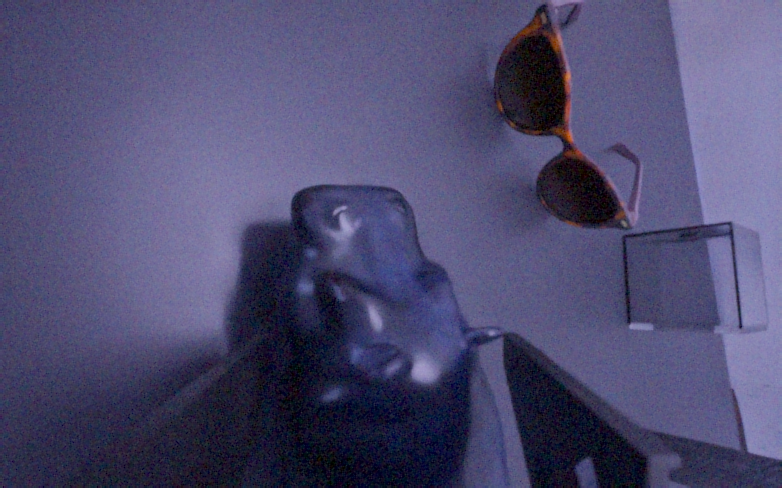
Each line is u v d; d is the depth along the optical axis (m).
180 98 0.143
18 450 0.110
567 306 0.285
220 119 0.151
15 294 0.113
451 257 0.219
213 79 0.151
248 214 0.154
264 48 0.164
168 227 0.137
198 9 0.150
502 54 0.239
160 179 0.137
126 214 0.130
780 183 0.438
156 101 0.138
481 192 0.239
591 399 0.078
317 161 0.174
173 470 0.071
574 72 0.323
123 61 0.134
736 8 0.452
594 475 0.072
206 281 0.143
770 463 0.265
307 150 0.172
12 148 0.115
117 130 0.131
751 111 0.453
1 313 0.111
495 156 0.250
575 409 0.080
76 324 0.120
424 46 0.221
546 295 0.270
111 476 0.055
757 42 0.431
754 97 0.446
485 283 0.234
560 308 0.279
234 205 0.151
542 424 0.097
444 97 0.227
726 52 0.452
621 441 0.064
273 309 0.157
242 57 0.158
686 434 0.394
